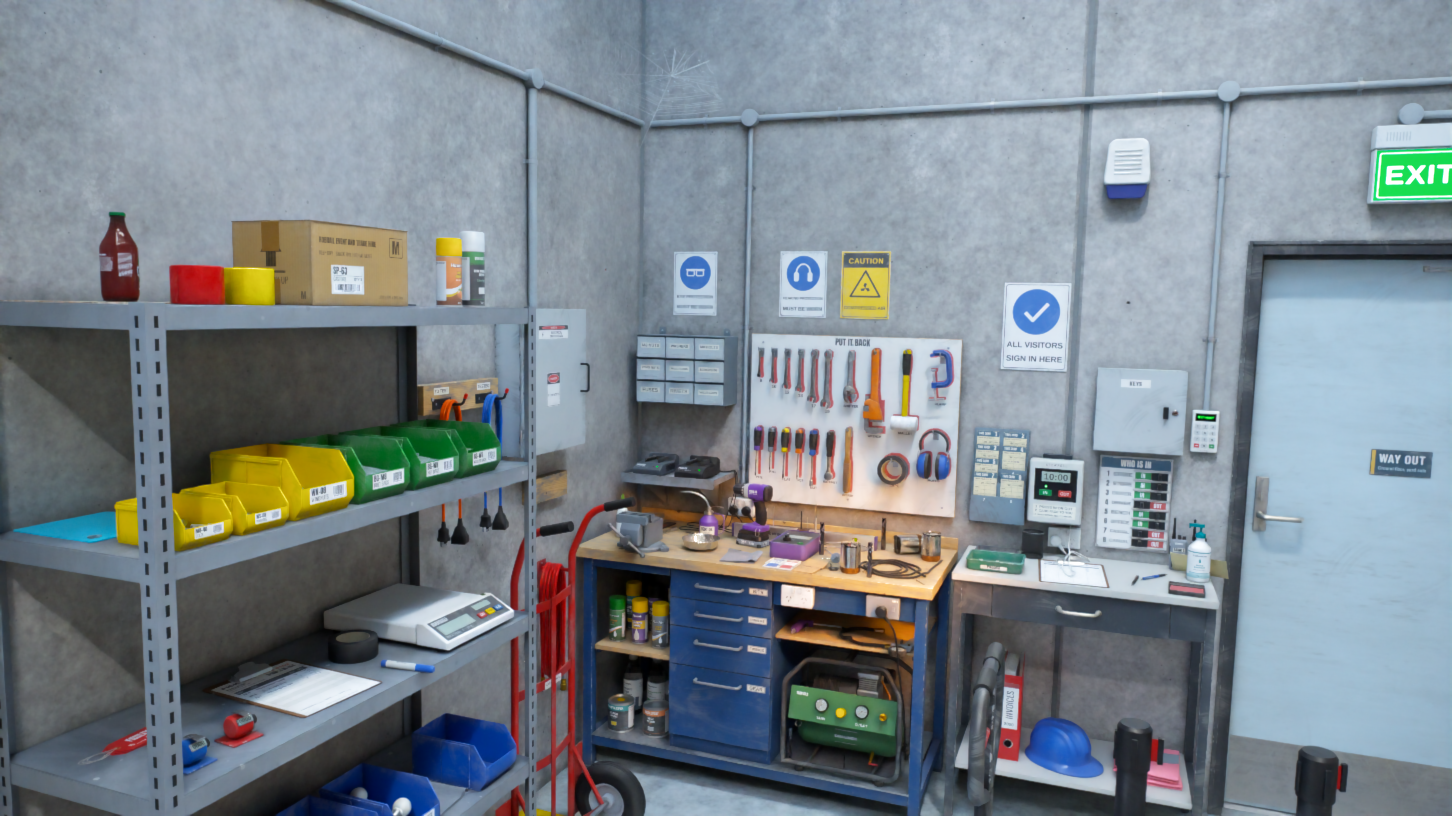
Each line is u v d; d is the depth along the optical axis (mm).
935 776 3941
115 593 2093
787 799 3735
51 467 1951
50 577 1961
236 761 1889
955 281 3854
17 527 1896
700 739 3805
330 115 2588
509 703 3545
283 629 2534
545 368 3430
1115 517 3709
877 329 3983
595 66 3870
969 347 3858
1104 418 3631
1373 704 3552
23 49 1858
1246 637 3683
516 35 3357
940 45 3796
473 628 2581
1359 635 3548
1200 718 3267
